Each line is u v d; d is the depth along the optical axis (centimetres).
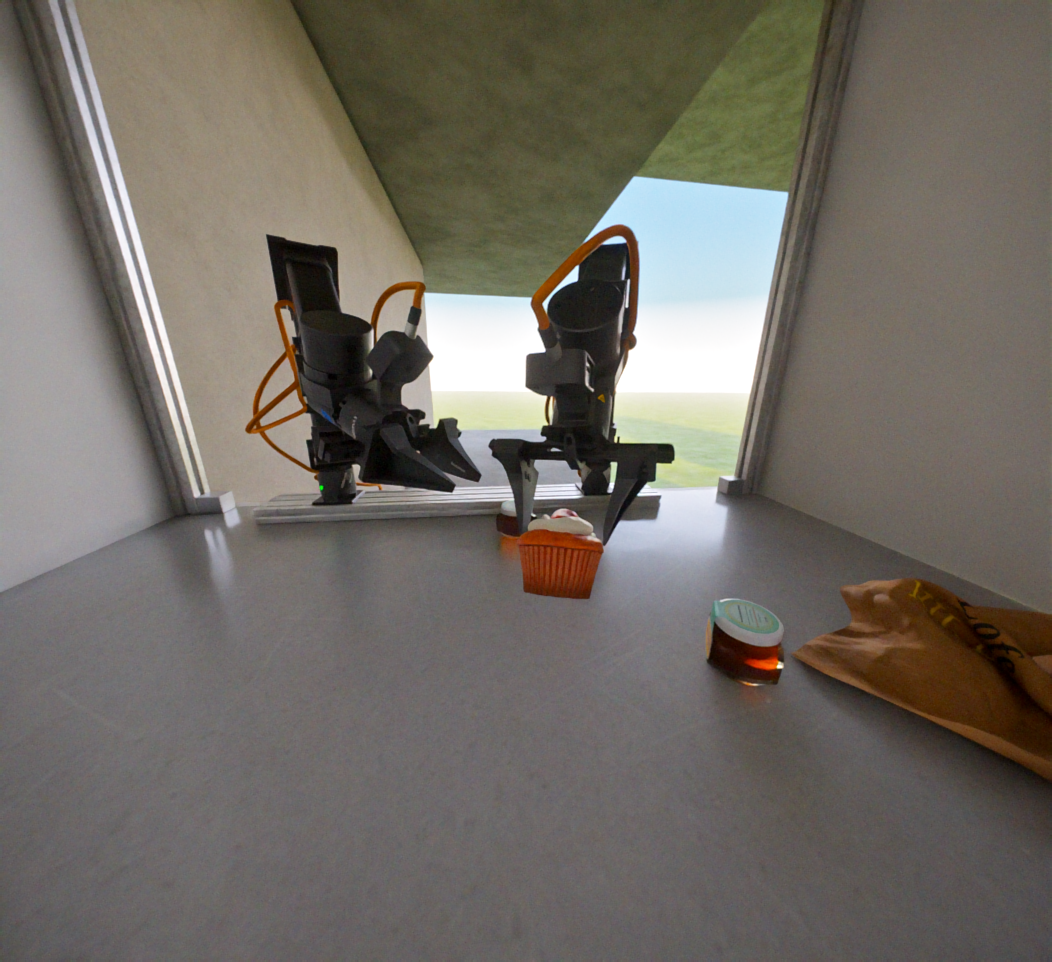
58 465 46.6
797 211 63.8
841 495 61.2
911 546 51.3
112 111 64.1
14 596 40.1
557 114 185.6
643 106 179.5
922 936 16.1
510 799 21.2
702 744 24.5
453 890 17.4
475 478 34.6
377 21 138.2
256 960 15.3
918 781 22.4
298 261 46.3
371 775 22.4
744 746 24.4
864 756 23.9
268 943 15.7
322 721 25.9
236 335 95.1
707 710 27.1
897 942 15.9
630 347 33.4
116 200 51.9
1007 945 15.9
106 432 52.6
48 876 17.7
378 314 37.0
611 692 28.6
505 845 19.1
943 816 20.6
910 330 50.7
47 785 21.7
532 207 285.9
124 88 66.4
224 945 15.6
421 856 18.6
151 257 70.8
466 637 34.5
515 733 25.2
